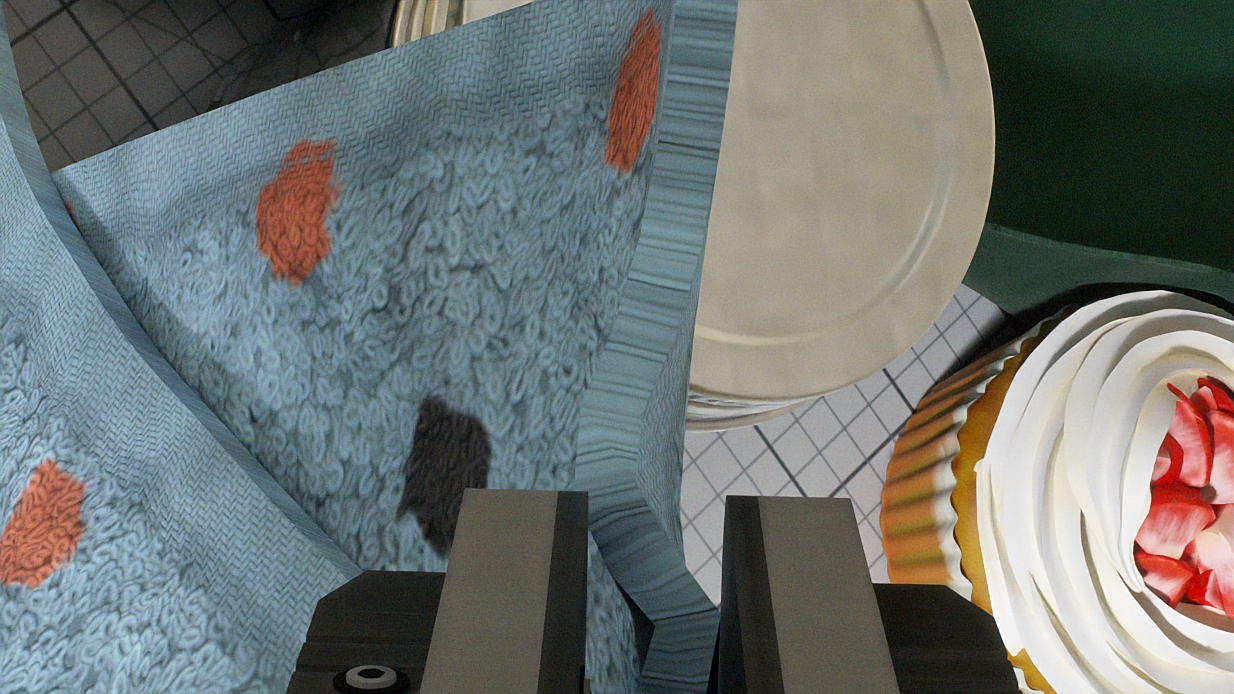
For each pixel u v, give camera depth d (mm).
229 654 189
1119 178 461
